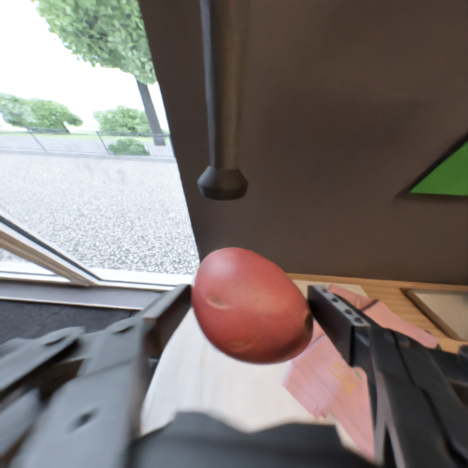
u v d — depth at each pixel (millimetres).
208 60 94
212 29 83
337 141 186
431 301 406
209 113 115
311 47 131
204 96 161
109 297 1117
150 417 223
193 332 321
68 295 1116
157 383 253
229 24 81
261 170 221
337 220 288
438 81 142
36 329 962
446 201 240
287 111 166
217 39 85
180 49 137
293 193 248
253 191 250
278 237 340
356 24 121
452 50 128
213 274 82
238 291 72
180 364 276
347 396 247
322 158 202
